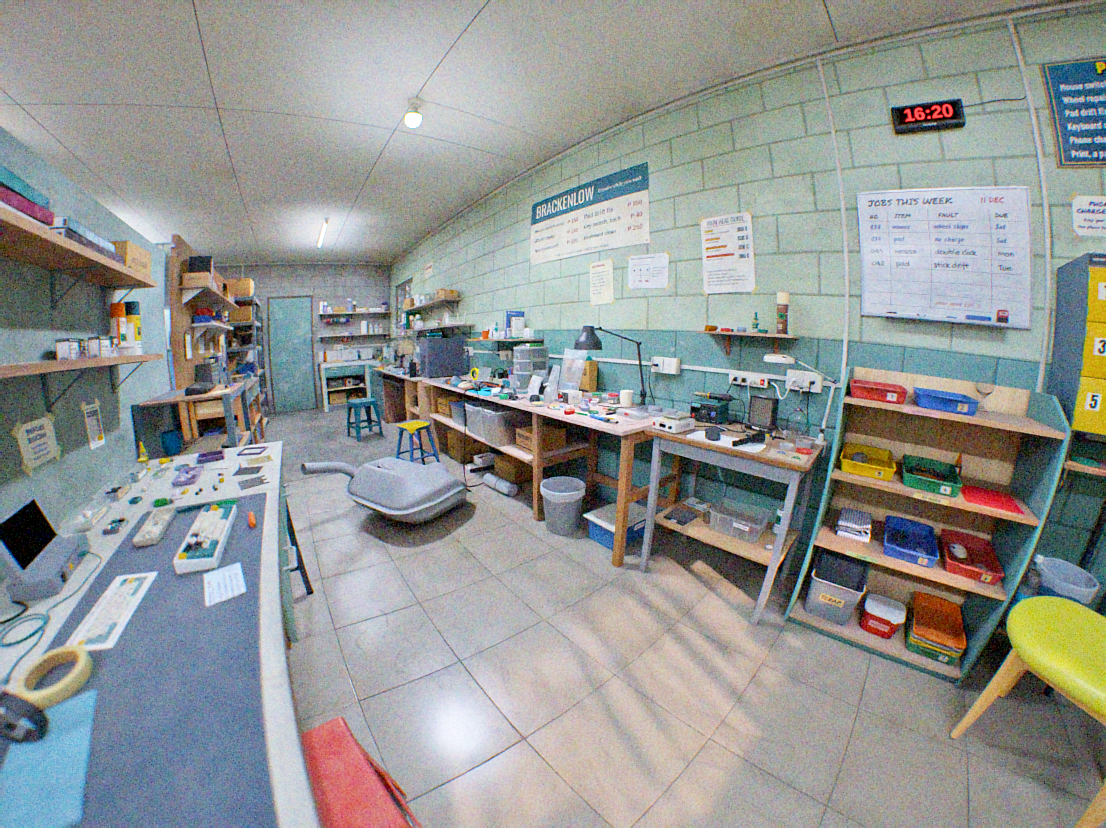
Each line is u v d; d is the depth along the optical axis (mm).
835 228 1192
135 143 1110
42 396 372
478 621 1327
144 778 114
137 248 655
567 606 1445
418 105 1665
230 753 177
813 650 1005
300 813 151
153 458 968
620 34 1162
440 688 964
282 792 163
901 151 874
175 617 312
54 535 300
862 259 1120
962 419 691
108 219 590
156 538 454
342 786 333
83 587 279
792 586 1416
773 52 1083
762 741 699
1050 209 492
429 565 1700
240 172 1952
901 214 947
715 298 1732
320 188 2645
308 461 3063
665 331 2007
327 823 267
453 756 715
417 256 4983
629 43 1220
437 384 3056
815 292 1327
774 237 1426
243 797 143
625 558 1816
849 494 1273
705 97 1493
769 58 1131
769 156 1337
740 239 1561
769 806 499
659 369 2018
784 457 1125
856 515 1119
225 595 390
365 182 2723
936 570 765
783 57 1092
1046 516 514
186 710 197
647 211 1957
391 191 3029
